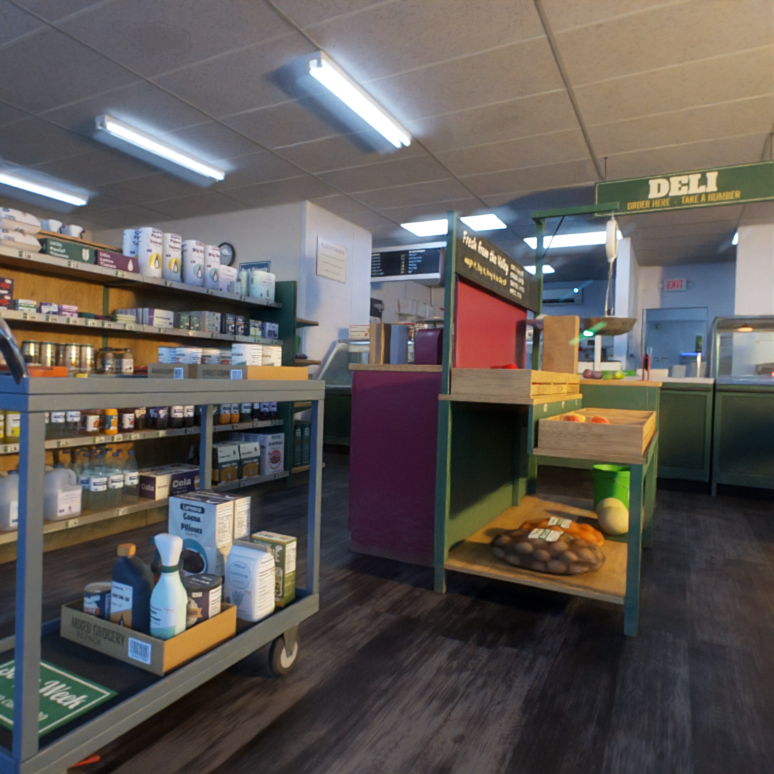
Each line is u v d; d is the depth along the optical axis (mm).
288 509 3434
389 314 9979
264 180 5418
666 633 1888
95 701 1088
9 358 867
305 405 4203
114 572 1311
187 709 1385
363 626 1869
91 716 1048
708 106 3721
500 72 3385
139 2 2842
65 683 1146
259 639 1386
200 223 6750
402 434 2535
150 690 1098
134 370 3122
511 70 3360
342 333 6745
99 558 2456
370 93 3684
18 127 4385
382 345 2632
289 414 4045
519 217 6395
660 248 7660
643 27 2919
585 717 1402
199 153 4794
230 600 1489
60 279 2919
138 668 1219
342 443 5801
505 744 1289
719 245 7404
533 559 2095
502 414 2962
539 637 1829
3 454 2701
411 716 1384
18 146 4767
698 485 4335
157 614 1242
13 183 5514
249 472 3693
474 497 2591
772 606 2149
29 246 2508
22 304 2466
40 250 2592
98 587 1378
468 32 3004
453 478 2336
